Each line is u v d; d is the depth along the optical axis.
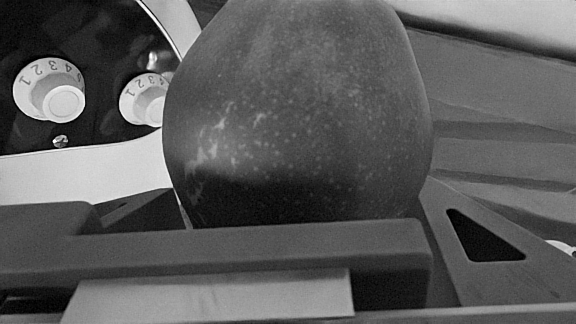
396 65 0.086
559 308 0.059
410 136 0.087
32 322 0.071
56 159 0.181
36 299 0.072
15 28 0.142
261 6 0.087
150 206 0.103
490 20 0.370
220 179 0.085
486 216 0.100
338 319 0.052
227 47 0.086
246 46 0.084
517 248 0.090
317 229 0.065
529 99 0.347
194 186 0.090
